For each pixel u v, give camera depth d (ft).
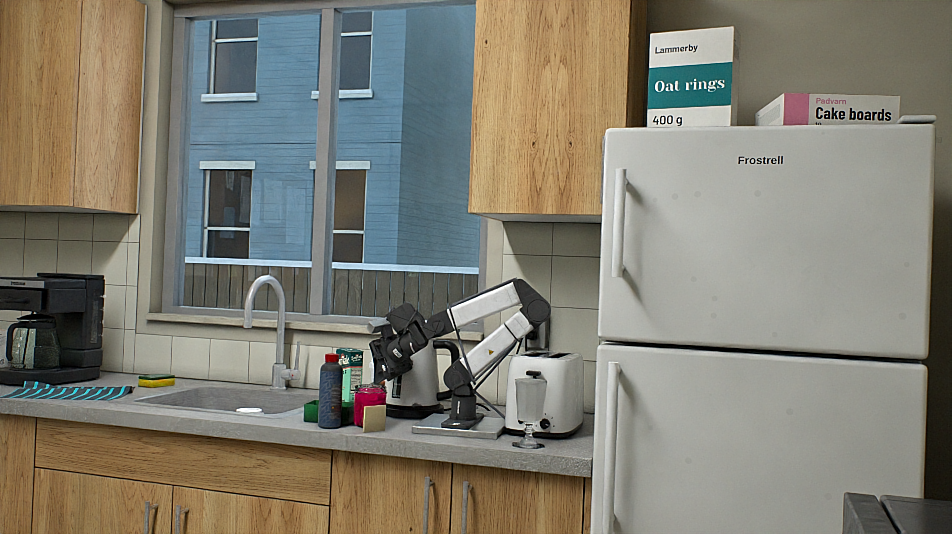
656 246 5.803
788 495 5.521
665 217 5.790
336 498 6.931
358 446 6.739
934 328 7.379
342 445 6.781
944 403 7.344
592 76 7.239
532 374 6.828
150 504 7.462
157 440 7.454
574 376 7.066
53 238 10.200
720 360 5.664
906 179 5.352
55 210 9.762
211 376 9.509
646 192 5.831
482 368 7.095
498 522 6.522
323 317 9.363
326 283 9.450
